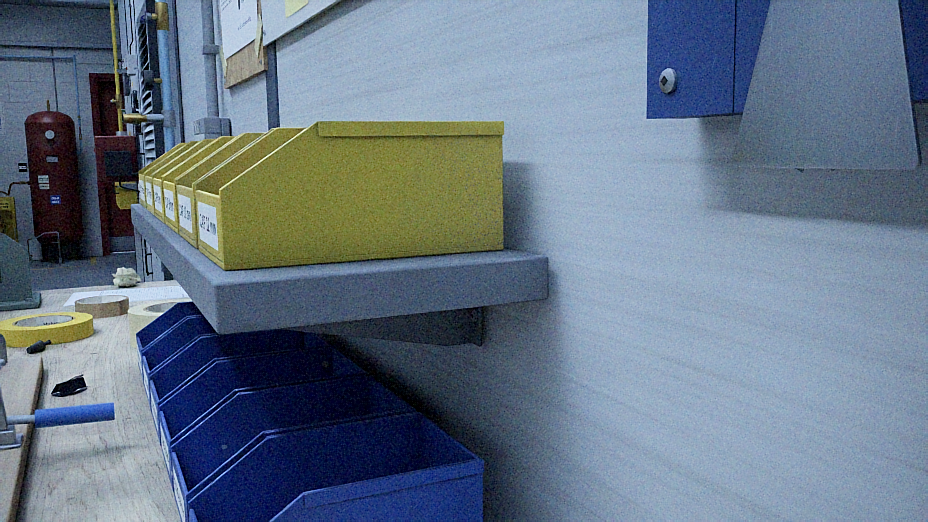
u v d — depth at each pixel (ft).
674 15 1.025
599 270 1.362
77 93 29.877
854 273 0.907
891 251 0.864
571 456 1.487
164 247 1.986
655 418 1.253
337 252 1.422
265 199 1.358
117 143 17.394
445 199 1.498
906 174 0.841
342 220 1.419
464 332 1.779
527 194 1.565
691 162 1.137
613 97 1.291
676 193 1.171
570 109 1.406
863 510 0.919
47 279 25.769
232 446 2.066
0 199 28.362
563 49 1.413
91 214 31.500
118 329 4.028
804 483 0.994
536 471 1.613
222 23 4.372
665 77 1.037
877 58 0.632
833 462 0.952
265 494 1.745
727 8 0.942
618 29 1.267
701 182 1.121
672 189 1.178
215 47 4.653
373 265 1.384
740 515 1.100
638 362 1.282
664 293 1.211
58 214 29.373
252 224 1.354
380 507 1.513
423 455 1.866
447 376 1.990
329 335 2.969
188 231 1.779
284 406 2.111
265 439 1.733
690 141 1.136
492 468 1.796
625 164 1.275
